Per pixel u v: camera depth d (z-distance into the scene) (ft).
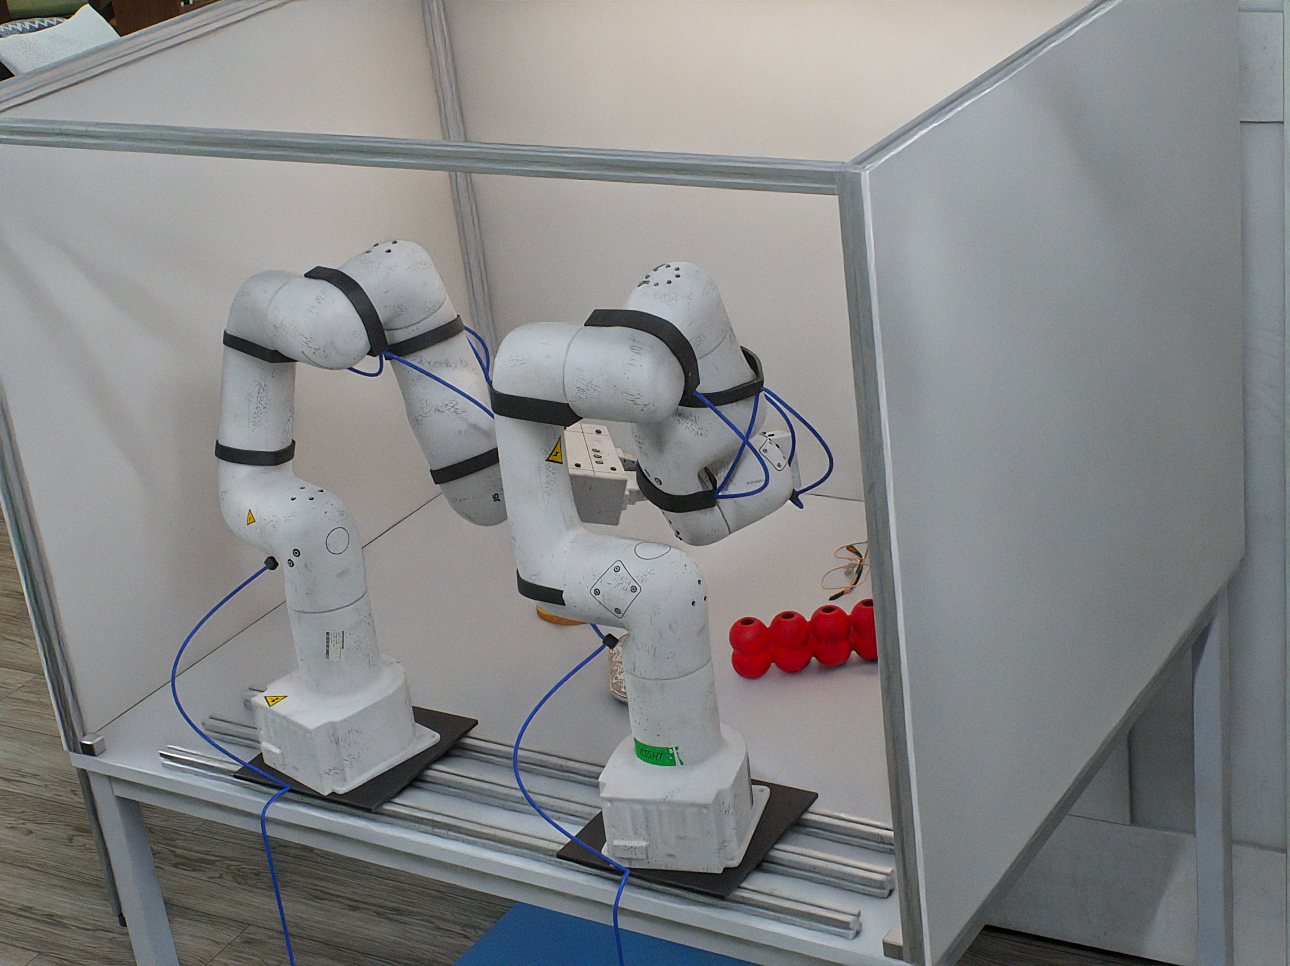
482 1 9.027
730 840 6.663
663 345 6.231
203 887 12.250
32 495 7.661
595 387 6.241
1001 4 7.875
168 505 8.225
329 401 8.922
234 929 11.849
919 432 5.742
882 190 5.398
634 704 6.651
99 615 7.997
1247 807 10.082
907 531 5.753
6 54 21.693
